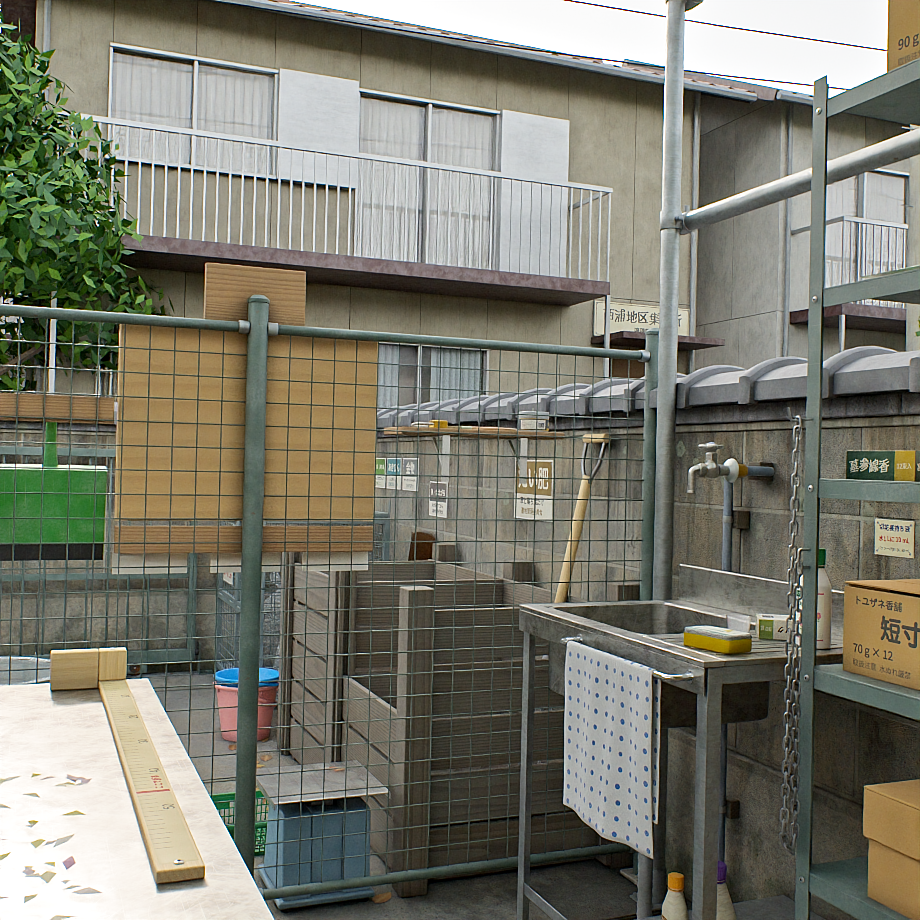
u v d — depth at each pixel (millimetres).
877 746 2187
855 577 2258
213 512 2492
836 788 2293
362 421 2630
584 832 2997
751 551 2584
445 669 2835
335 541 2577
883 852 1641
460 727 2852
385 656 3479
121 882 690
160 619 5508
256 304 2481
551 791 2957
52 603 5308
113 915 641
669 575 2735
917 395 2087
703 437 2781
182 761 969
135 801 827
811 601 1774
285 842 2531
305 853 2648
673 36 2743
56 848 747
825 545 2345
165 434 2450
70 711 1146
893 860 1622
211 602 5607
